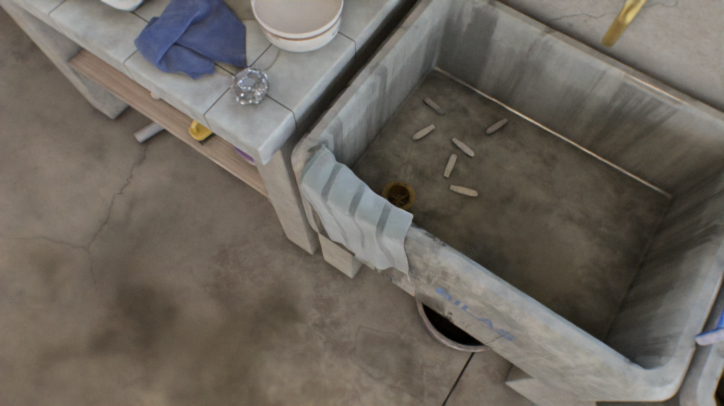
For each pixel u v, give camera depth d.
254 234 1.656
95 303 1.557
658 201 1.129
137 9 0.969
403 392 1.474
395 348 1.522
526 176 1.147
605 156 1.157
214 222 1.669
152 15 0.964
